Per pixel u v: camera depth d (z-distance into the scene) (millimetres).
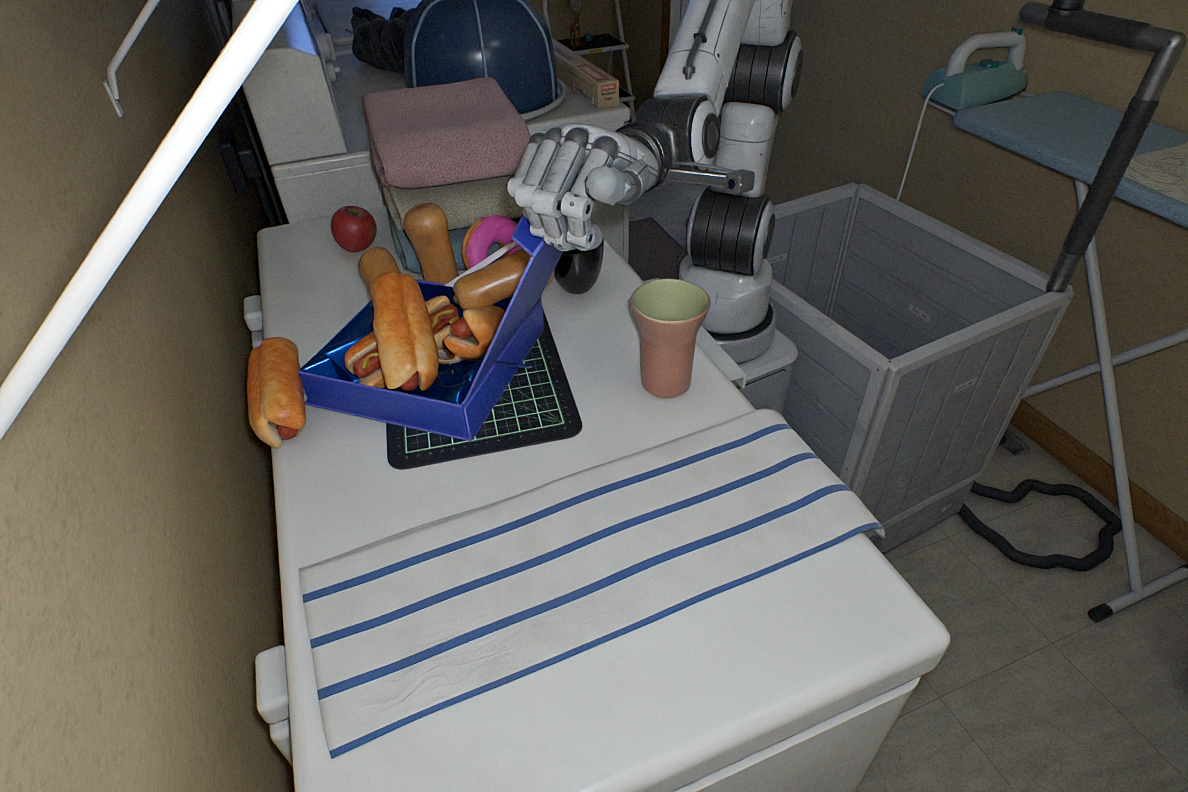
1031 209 1776
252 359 820
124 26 1005
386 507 712
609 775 513
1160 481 1651
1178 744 1325
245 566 843
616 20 3731
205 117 216
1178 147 1334
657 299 807
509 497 716
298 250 1125
